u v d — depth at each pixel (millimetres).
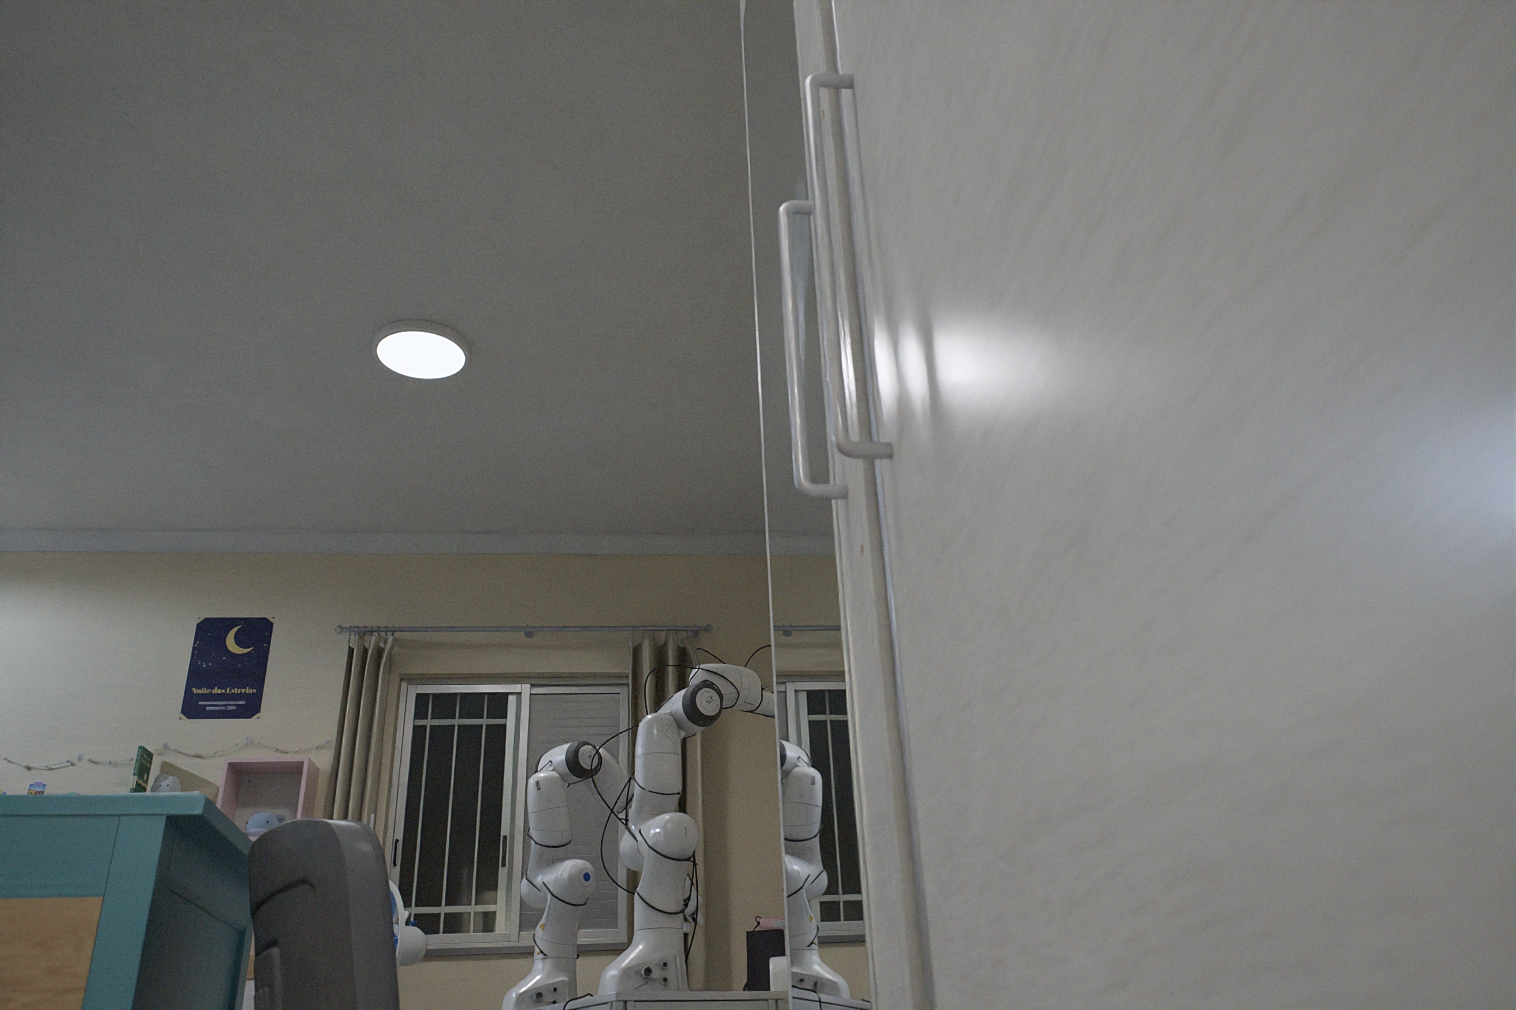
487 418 4143
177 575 4804
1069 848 446
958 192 604
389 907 1026
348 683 4647
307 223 3187
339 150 2949
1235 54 330
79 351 3674
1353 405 275
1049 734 468
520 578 4959
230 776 4352
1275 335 308
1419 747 251
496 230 3246
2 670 4558
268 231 3209
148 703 4562
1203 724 344
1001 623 528
